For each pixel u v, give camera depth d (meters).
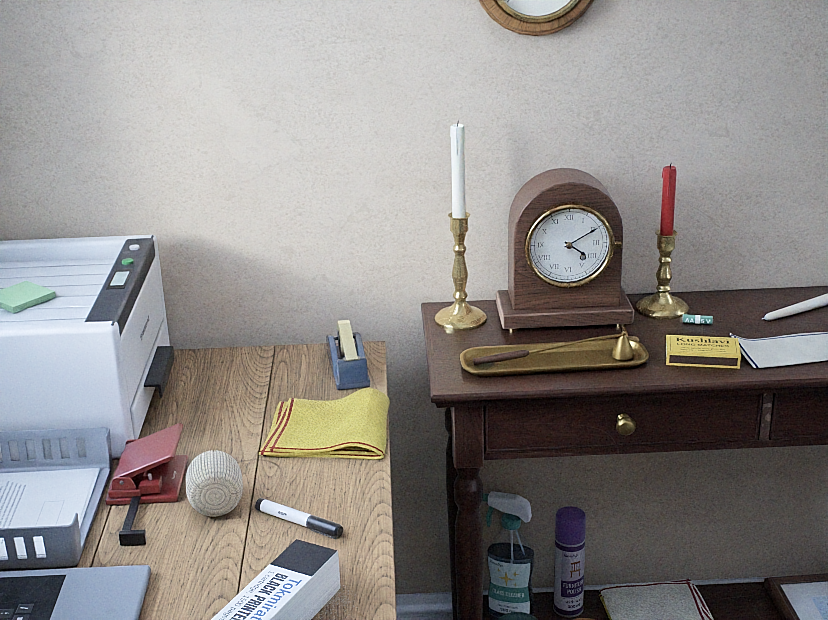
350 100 2.050
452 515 2.289
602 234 2.014
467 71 2.039
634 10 2.009
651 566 2.449
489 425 1.938
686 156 2.112
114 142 2.063
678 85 2.062
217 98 2.040
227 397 1.990
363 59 2.024
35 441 1.777
